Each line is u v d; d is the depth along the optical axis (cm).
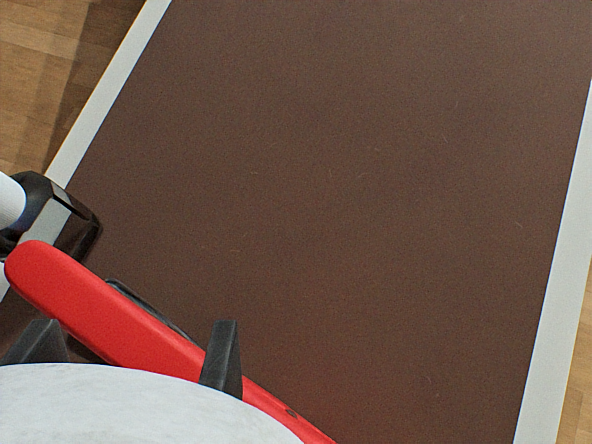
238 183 28.4
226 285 26.3
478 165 27.3
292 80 30.5
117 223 28.3
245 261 26.7
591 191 26.5
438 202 26.7
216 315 25.8
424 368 23.8
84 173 29.7
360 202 27.2
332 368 24.3
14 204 21.3
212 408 6.1
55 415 5.4
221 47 32.0
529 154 27.2
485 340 24.0
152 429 5.4
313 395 23.9
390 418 23.2
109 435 5.2
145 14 34.2
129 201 28.7
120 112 31.0
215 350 8.5
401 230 26.4
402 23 31.2
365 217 26.9
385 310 25.0
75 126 31.4
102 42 137.2
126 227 28.1
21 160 126.0
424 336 24.4
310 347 24.7
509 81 28.9
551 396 23.2
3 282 28.1
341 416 23.5
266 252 26.7
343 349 24.5
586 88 28.3
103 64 134.4
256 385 22.6
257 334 25.2
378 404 23.5
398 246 26.1
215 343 8.7
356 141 28.6
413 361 24.0
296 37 31.7
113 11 140.9
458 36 30.4
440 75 29.6
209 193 28.4
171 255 27.2
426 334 24.4
